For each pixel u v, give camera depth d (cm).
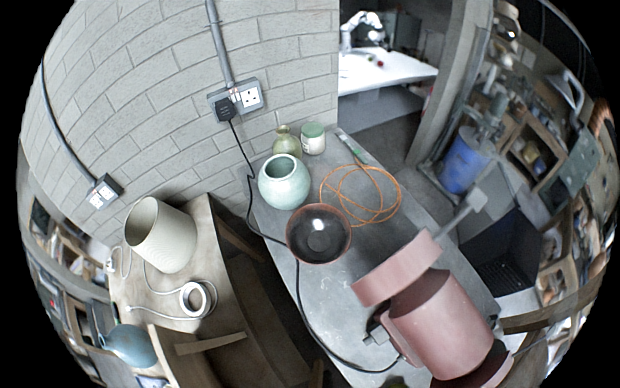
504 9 39.7
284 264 40.5
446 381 12.3
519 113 86.0
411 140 201.4
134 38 17.1
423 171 163.8
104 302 54.5
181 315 34.2
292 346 70.6
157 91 30.6
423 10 203.7
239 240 85.1
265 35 36.6
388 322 26.3
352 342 28.5
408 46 265.6
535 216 117.4
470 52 83.3
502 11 43.6
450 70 88.9
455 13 58.1
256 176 57.8
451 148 138.1
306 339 89.3
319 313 33.2
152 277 40.0
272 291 110.4
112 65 16.9
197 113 41.9
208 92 39.8
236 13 28.4
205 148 50.8
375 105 210.0
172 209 45.5
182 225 45.8
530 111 112.1
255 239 108.4
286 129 49.2
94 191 27.0
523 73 110.0
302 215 43.1
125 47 16.8
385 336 25.3
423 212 47.0
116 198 37.9
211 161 55.3
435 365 13.5
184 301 35.6
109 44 12.4
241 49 36.4
